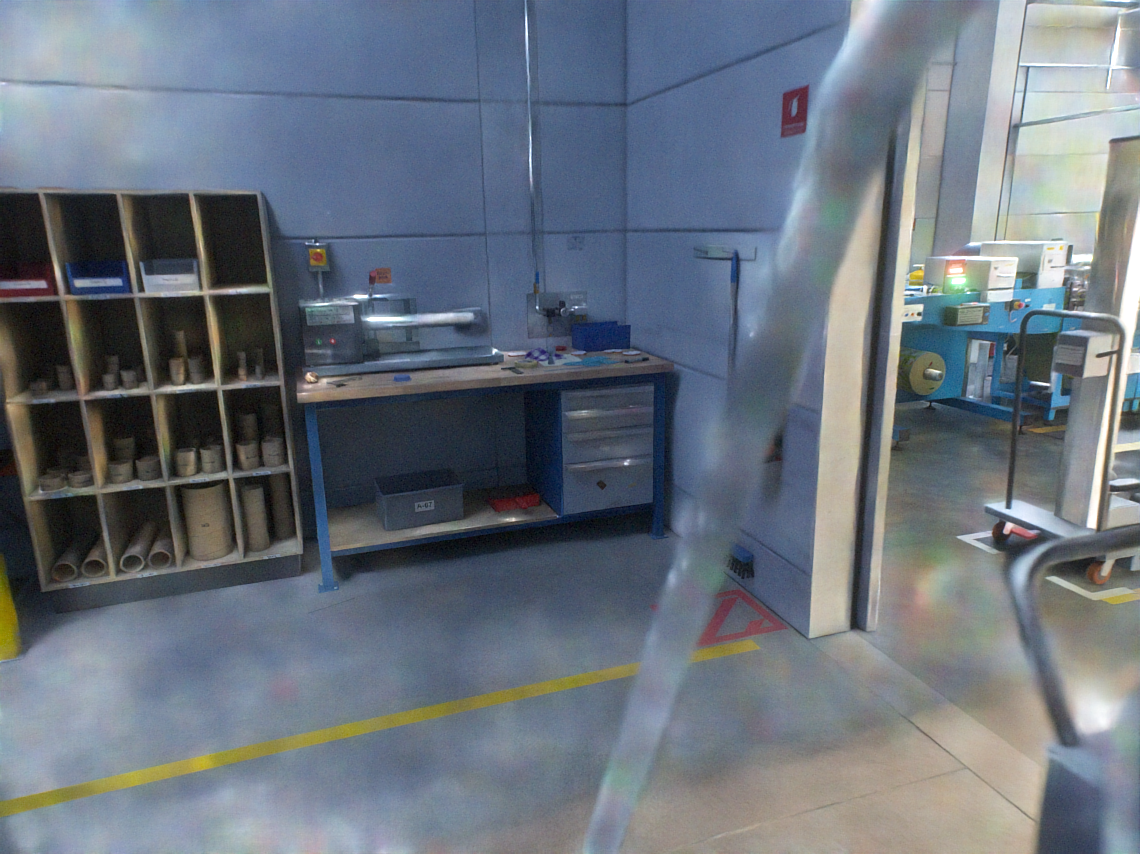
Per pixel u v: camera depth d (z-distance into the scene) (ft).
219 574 11.447
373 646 9.794
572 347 13.813
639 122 12.853
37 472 10.777
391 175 12.357
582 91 13.002
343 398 10.649
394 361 11.816
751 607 10.557
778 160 9.322
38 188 9.691
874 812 6.934
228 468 11.022
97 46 10.823
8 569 11.952
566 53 12.782
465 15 12.174
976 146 25.841
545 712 8.391
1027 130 27.994
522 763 7.616
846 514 9.489
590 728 8.112
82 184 11.119
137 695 8.933
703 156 10.984
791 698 8.555
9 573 11.969
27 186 10.933
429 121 12.354
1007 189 28.321
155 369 10.773
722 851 6.532
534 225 13.136
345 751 7.863
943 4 0.725
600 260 13.773
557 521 12.530
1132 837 2.677
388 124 12.176
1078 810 3.112
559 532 13.255
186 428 12.233
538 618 10.379
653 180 12.563
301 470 12.967
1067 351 11.059
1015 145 27.984
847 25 8.033
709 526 1.229
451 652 9.607
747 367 1.056
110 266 11.005
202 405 12.229
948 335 19.786
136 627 10.453
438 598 11.005
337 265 12.409
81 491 10.515
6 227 10.675
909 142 8.374
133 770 7.710
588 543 12.771
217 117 11.440
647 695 1.542
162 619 10.643
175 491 11.277
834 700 8.512
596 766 7.552
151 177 11.354
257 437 11.677
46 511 10.964
